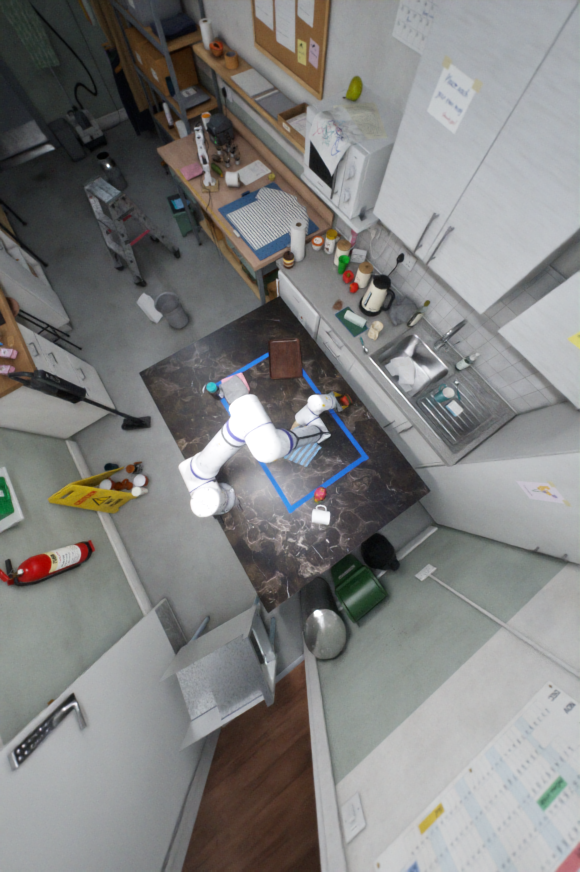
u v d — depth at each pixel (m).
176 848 1.143
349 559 1.970
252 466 1.531
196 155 2.095
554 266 0.982
